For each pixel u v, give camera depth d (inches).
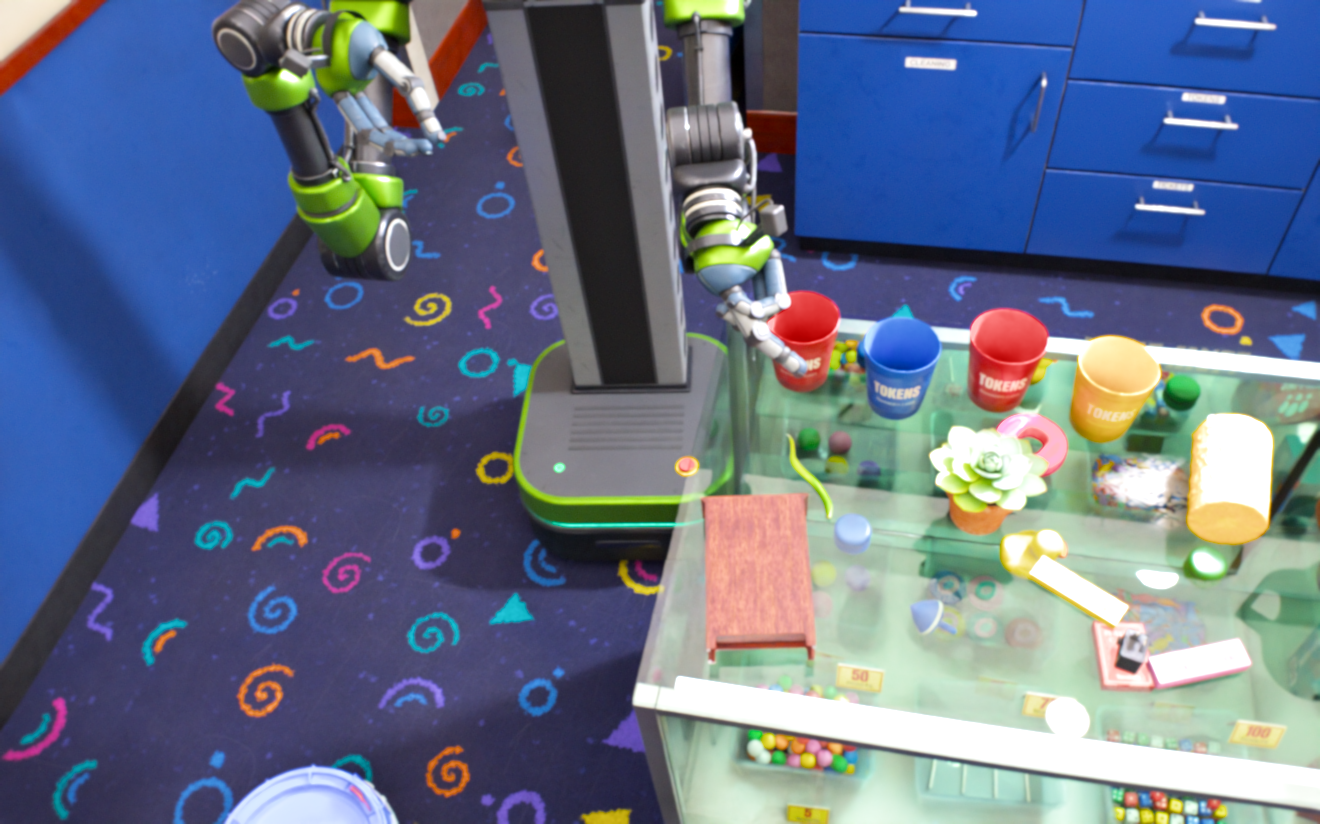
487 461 95.67
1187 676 40.08
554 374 88.60
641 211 71.71
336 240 51.11
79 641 85.64
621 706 79.31
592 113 65.58
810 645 40.93
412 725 79.32
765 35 112.18
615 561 87.77
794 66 114.44
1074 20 83.84
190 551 91.05
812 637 41.12
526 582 86.97
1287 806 37.75
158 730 80.06
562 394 87.04
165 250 94.58
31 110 77.33
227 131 101.53
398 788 76.16
